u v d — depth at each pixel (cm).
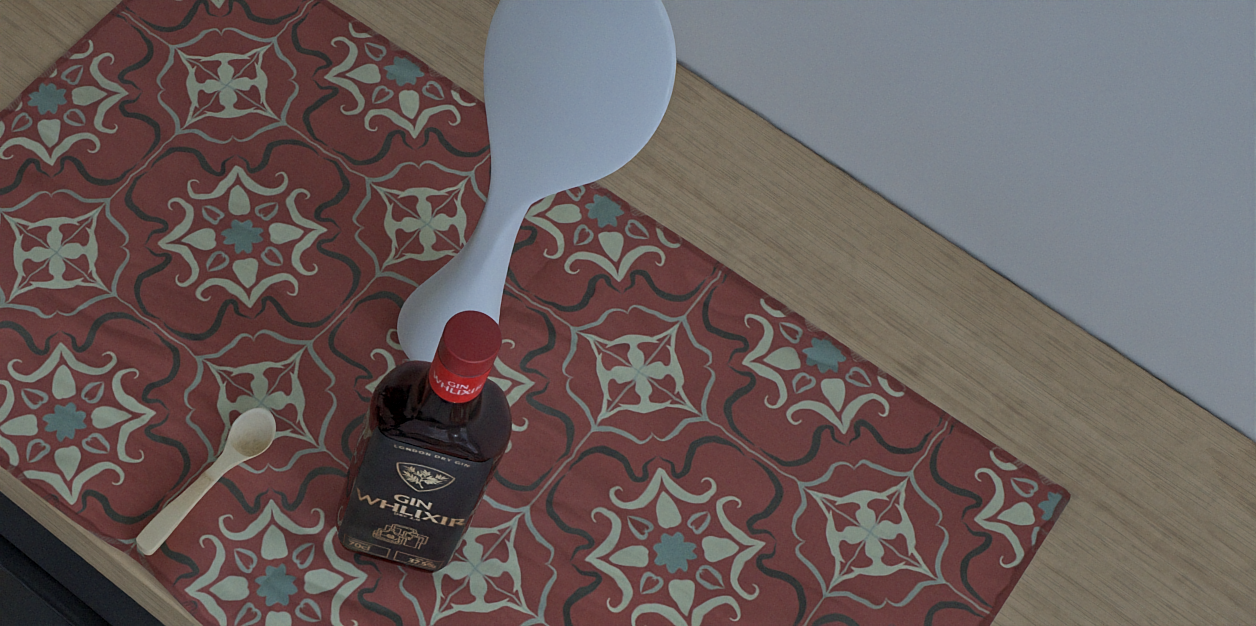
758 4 64.8
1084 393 65.1
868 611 61.4
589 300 65.9
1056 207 62.4
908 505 63.0
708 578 61.6
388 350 64.8
